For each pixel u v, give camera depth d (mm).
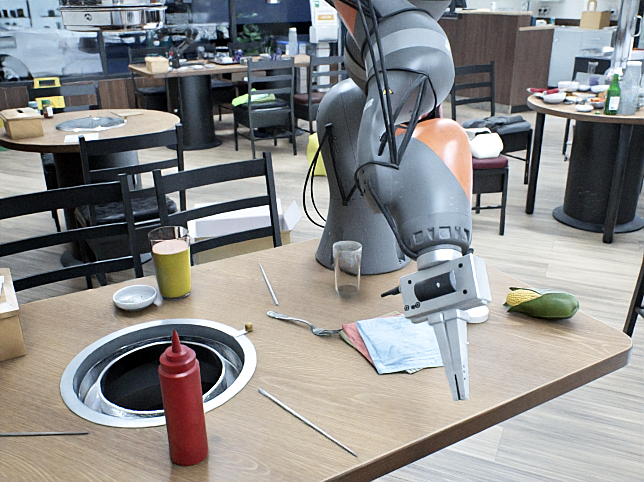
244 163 2076
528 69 7035
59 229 3650
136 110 3561
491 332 1214
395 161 836
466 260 798
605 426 2052
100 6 820
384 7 942
